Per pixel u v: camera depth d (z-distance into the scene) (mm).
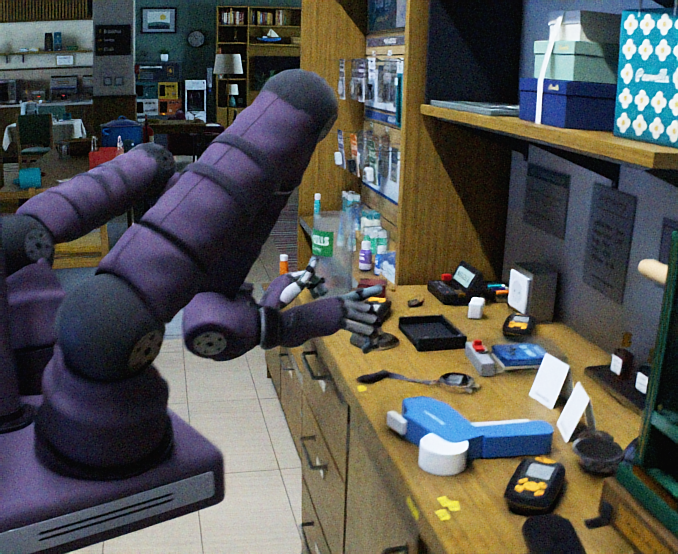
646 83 1037
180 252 768
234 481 2647
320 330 1092
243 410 3204
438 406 1157
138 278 753
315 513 1817
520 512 939
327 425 1624
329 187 3335
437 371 1387
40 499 756
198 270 789
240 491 2584
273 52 11820
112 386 760
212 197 800
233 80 11831
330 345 1502
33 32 10919
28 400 982
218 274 1087
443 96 1786
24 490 768
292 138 861
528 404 1255
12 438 877
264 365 3689
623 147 984
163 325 783
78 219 1134
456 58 1765
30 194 3736
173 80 11335
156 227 781
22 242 1028
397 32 2744
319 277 1591
